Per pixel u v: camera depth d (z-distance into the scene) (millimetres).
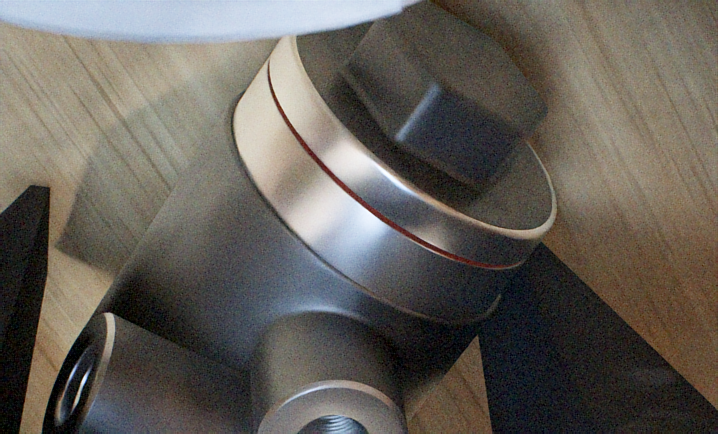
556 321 137
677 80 150
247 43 143
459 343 136
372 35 129
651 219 157
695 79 150
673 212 157
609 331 137
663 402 130
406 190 124
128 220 150
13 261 132
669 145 153
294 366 125
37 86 142
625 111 151
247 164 129
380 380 125
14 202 139
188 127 146
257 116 129
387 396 125
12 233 135
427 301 130
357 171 124
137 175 148
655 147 153
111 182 148
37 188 141
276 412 124
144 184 149
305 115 126
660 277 161
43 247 143
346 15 61
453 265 128
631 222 157
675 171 155
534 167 140
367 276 128
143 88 144
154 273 135
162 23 60
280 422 124
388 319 129
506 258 131
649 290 161
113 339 124
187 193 134
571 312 138
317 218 126
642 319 163
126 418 123
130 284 137
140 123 145
